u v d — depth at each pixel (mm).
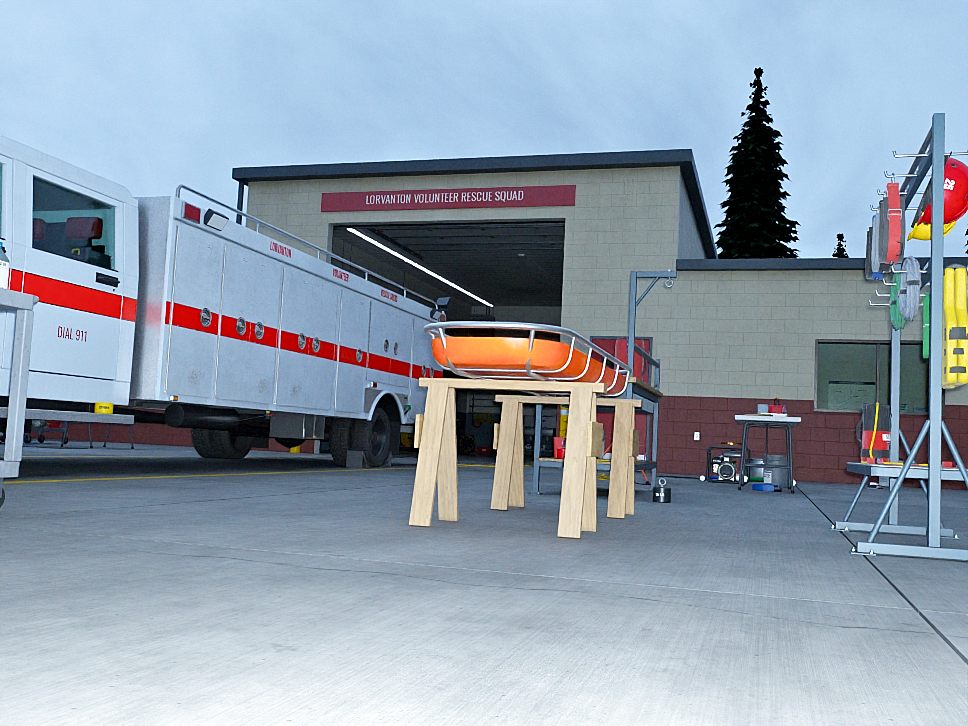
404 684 1381
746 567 3014
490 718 1232
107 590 2035
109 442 17472
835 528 4770
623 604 2183
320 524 3742
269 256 8230
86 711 1177
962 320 3587
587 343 3969
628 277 15209
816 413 14208
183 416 8006
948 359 3580
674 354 14890
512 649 1650
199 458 10970
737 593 2447
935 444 3579
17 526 3156
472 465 13562
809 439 14203
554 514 4900
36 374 5942
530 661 1566
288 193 17126
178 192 7087
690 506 6211
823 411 14153
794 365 14359
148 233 6964
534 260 21954
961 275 3638
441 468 4173
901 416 13867
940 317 3613
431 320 12209
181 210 7009
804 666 1629
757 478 12673
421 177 16403
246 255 7873
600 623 1934
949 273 3647
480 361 3637
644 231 15201
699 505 6379
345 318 9739
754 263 14517
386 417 11051
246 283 7883
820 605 2312
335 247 20467
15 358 3634
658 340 14981
